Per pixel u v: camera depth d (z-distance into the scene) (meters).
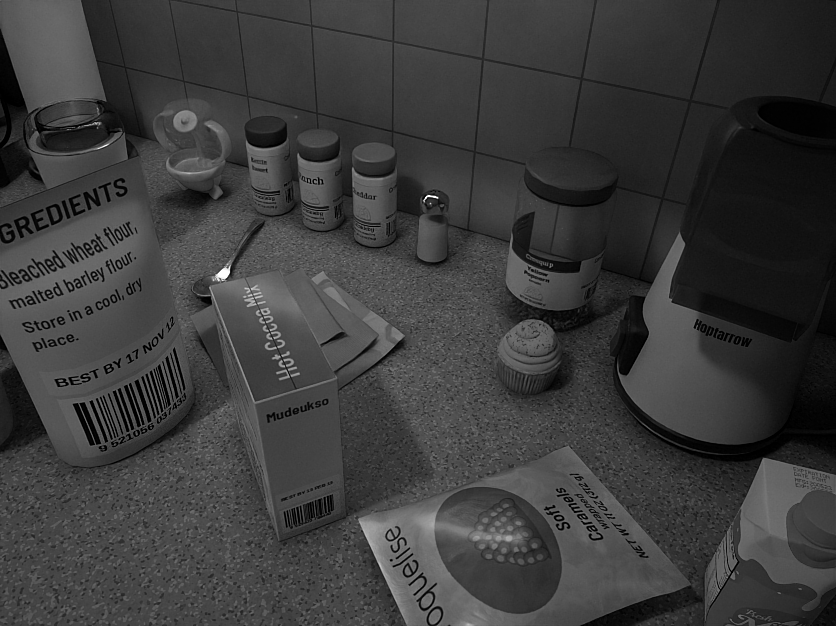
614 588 0.459
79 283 0.487
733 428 0.569
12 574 0.498
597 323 0.738
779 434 0.594
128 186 0.518
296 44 0.828
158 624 0.474
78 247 0.491
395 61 0.782
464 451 0.599
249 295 0.510
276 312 0.495
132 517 0.539
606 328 0.732
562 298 0.690
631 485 0.576
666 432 0.593
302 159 0.806
